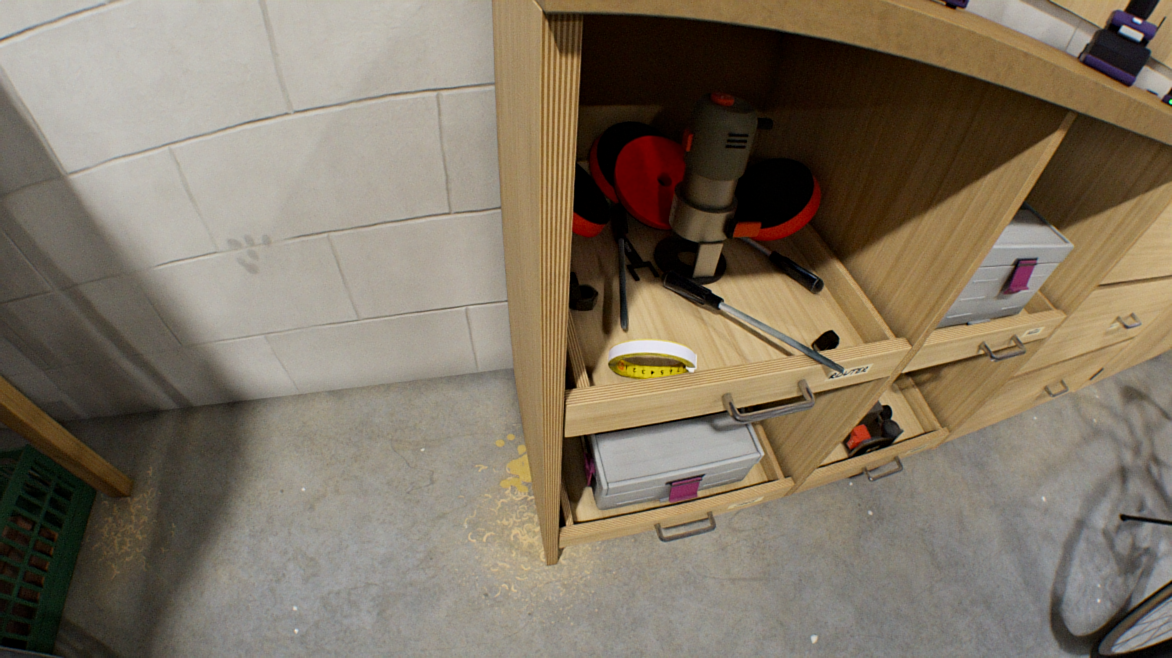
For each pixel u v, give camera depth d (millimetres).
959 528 881
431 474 955
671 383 452
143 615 669
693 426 793
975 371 788
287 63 527
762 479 843
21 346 711
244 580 759
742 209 670
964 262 407
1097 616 698
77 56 405
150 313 767
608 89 665
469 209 793
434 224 800
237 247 725
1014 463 991
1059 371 808
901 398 974
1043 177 574
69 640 597
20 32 351
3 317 644
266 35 488
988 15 604
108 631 630
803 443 762
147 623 661
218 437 959
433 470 962
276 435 980
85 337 755
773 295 604
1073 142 505
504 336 1056
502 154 597
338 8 493
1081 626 690
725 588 823
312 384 1043
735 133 458
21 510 594
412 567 825
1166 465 961
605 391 443
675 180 669
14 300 628
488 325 1019
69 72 414
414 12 526
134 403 945
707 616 788
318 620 734
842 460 870
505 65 407
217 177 618
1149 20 580
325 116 604
